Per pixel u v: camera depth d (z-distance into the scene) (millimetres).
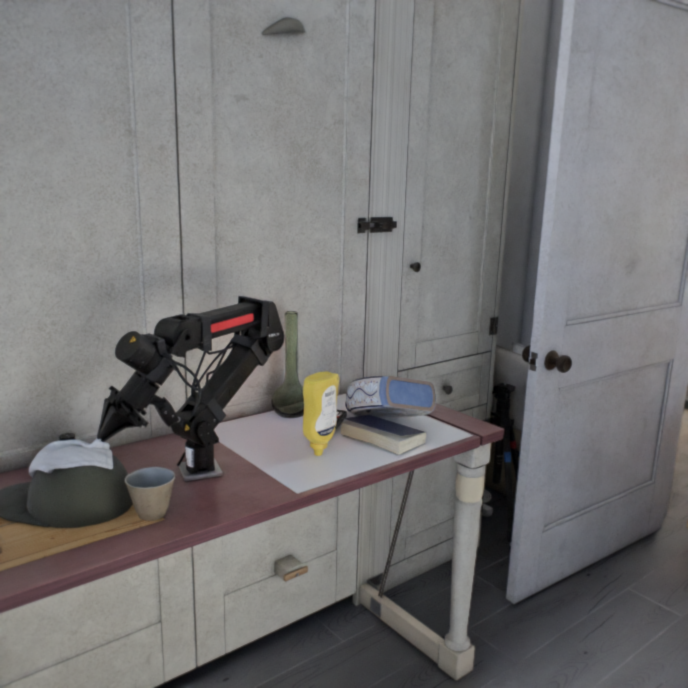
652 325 2369
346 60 1760
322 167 1786
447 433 1703
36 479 1239
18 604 1038
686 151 2273
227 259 1668
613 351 2260
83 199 1424
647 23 2000
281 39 1632
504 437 2593
